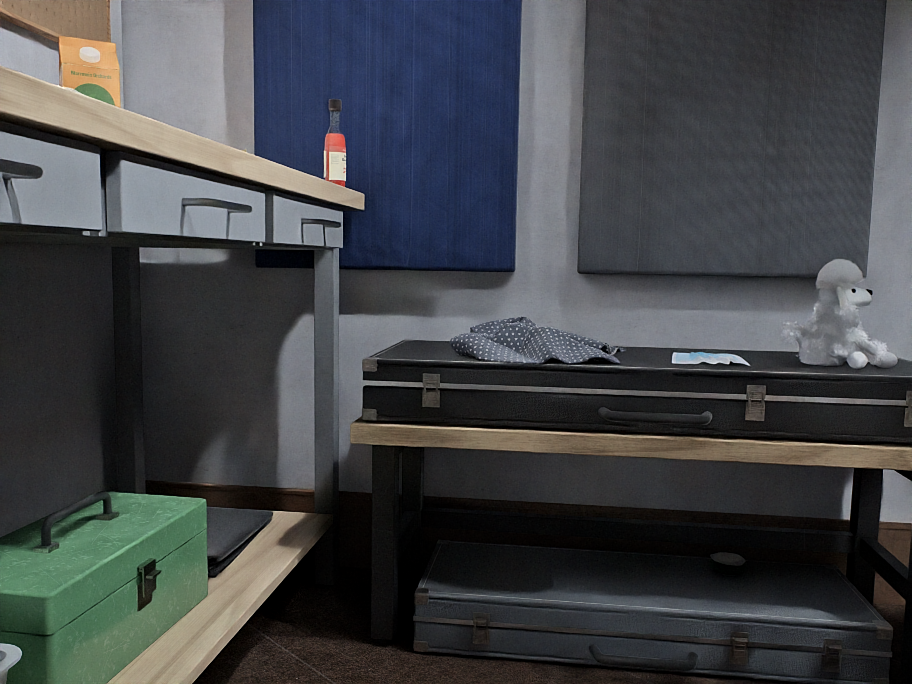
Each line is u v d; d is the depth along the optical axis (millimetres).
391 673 1450
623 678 1447
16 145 659
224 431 1964
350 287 1884
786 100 1664
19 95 646
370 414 1468
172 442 1986
